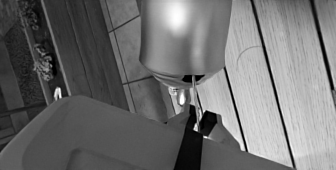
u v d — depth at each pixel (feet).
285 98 1.292
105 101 5.303
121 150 0.323
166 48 0.504
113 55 5.786
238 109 1.498
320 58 1.141
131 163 0.308
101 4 5.704
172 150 0.355
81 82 4.843
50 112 0.330
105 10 5.655
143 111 5.596
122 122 0.375
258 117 1.422
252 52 1.354
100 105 0.396
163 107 5.110
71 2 4.987
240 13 1.348
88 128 0.339
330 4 1.067
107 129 0.350
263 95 1.370
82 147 0.306
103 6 5.671
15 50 10.520
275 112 1.347
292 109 1.281
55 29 4.549
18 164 0.234
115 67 5.771
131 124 0.378
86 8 5.315
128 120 0.384
